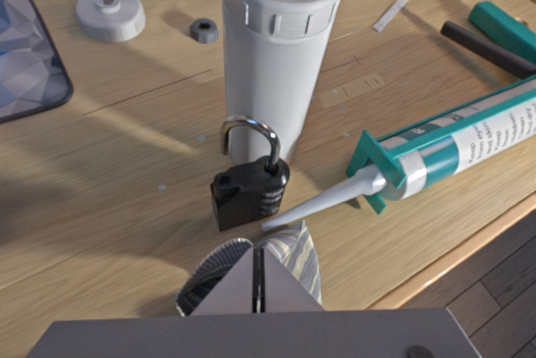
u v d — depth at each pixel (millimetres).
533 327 1169
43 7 336
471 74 373
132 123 286
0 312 209
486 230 281
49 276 222
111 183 258
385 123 323
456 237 274
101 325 86
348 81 344
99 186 255
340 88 337
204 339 83
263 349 81
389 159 232
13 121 272
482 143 264
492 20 392
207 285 205
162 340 82
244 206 225
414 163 240
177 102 303
